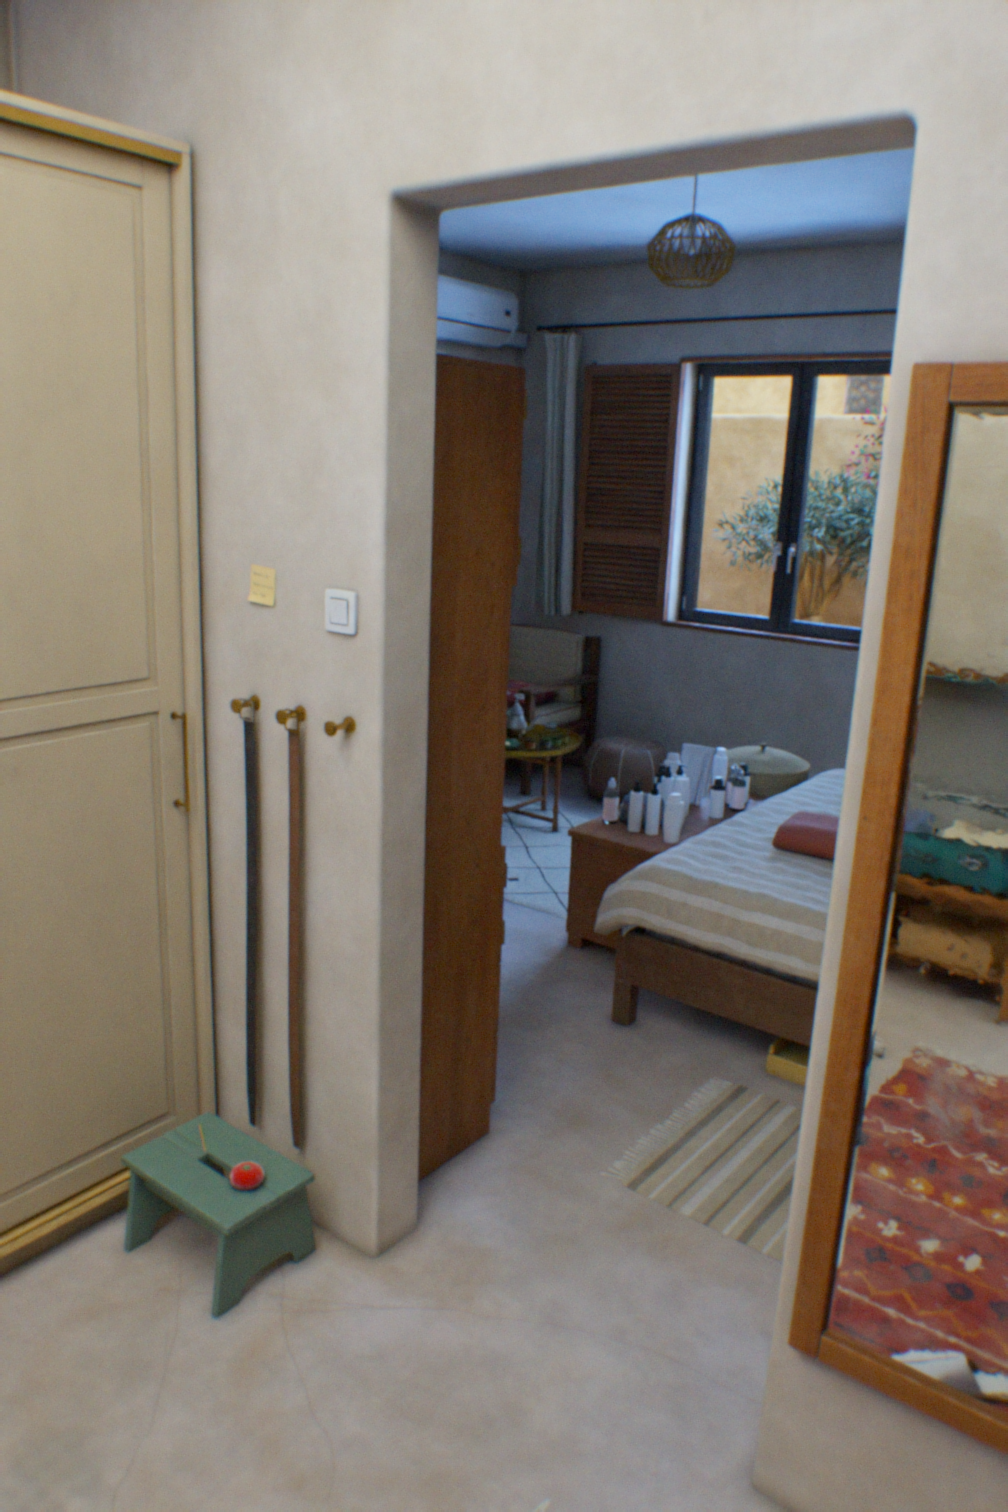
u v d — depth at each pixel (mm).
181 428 2265
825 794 4243
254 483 2208
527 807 5694
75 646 2185
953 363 1348
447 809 2504
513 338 6147
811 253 5194
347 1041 2335
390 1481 1872
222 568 2314
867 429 8089
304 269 2023
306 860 2312
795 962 3057
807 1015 3087
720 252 3682
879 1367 1654
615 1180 2721
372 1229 2400
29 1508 1786
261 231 2074
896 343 1415
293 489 2142
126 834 2363
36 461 2048
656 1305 2307
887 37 1350
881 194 4209
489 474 2405
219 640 2362
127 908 2400
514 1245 2476
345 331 1988
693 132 1526
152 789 2396
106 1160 2473
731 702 5873
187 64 2119
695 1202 2638
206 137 2121
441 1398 2051
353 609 2086
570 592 6246
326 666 2172
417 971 2347
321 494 2097
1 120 1869
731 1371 2137
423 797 2256
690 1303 2316
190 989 2581
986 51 1286
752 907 3144
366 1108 2336
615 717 6340
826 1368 1747
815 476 7859
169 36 2137
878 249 5004
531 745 5137
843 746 5533
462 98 1748
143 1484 1843
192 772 2447
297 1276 2352
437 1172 2727
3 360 1962
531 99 1673
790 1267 1756
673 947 3324
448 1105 2725
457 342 5863
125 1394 2026
